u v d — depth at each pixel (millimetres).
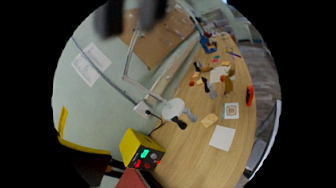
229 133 236
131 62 479
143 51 498
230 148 197
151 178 266
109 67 384
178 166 286
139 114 538
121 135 448
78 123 246
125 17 332
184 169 259
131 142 314
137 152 267
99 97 359
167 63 684
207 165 213
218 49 688
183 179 220
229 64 440
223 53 579
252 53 932
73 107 226
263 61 585
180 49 802
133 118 509
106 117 389
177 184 211
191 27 982
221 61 537
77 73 232
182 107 513
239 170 103
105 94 384
